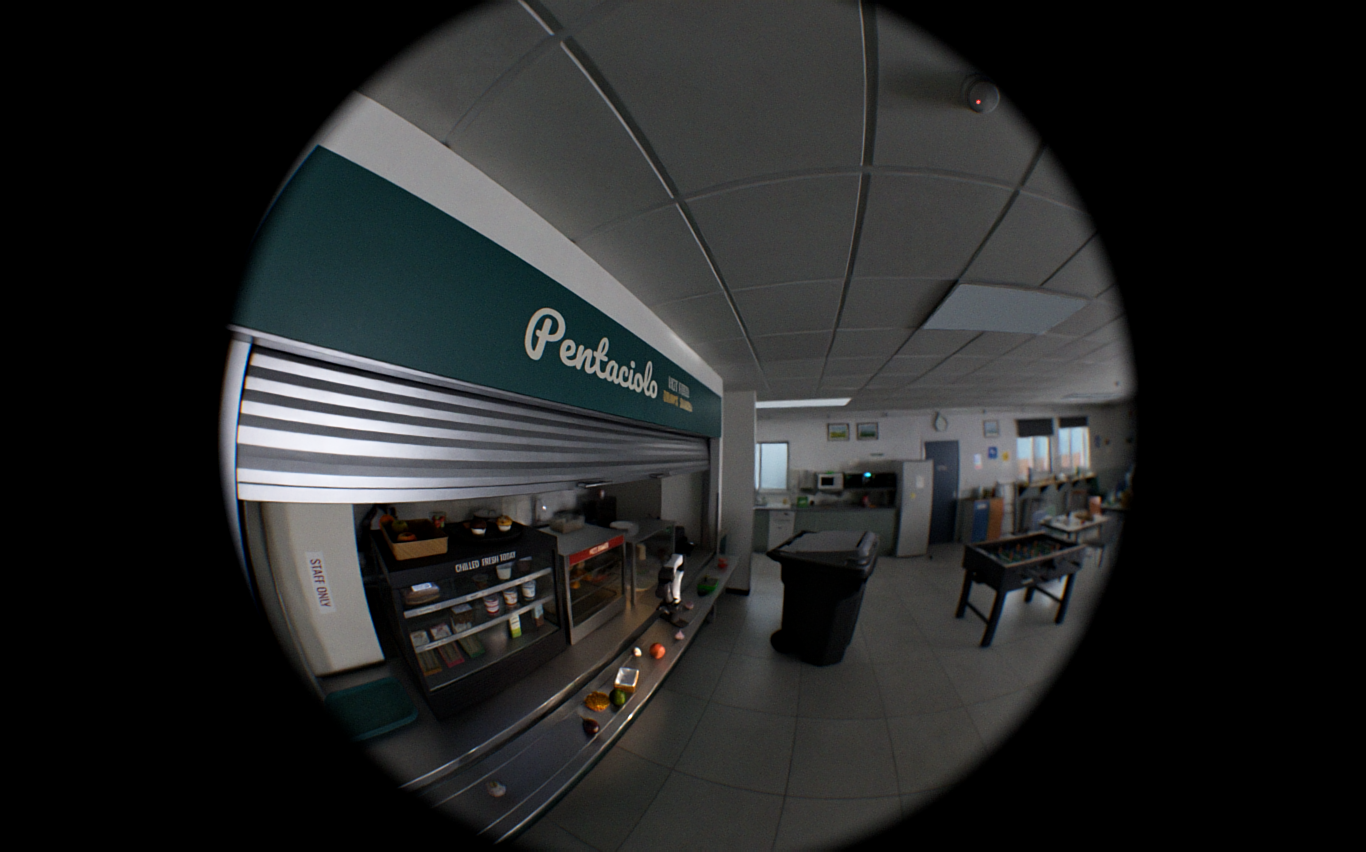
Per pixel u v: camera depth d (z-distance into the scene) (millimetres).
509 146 449
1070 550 703
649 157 569
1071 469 2183
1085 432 1966
